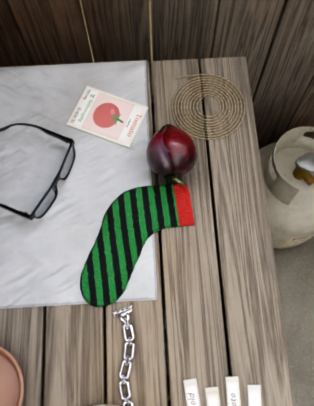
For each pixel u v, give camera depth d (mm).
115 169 726
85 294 655
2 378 617
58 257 677
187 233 690
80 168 727
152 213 697
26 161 731
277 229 1316
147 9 953
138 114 756
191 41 1052
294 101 1315
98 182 718
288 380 619
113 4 935
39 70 788
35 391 615
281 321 646
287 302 1505
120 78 784
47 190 677
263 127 1448
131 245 680
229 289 661
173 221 693
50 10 939
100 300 652
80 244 684
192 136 747
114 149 738
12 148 739
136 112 757
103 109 760
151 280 665
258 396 611
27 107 765
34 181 719
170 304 654
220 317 648
